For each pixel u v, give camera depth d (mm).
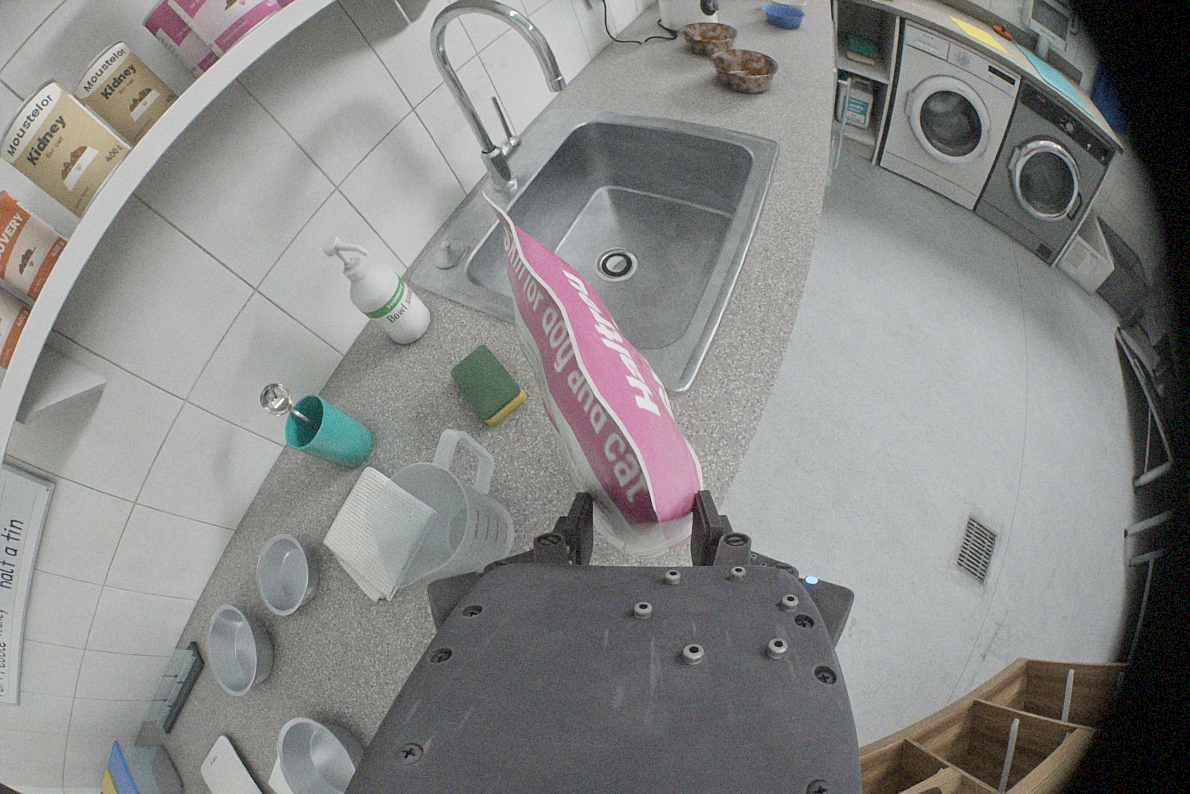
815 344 1103
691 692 52
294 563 567
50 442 361
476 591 105
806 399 1062
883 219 1068
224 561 646
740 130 528
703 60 646
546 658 71
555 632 79
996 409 603
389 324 593
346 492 580
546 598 94
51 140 150
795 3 582
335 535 539
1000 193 549
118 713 528
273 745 446
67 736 407
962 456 666
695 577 91
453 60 579
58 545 394
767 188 463
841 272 1122
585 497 174
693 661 59
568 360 164
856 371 993
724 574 89
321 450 517
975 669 351
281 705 473
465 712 59
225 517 643
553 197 748
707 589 83
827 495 922
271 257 535
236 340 547
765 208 457
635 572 101
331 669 469
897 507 772
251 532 640
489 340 577
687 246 680
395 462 563
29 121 128
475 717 58
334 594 517
